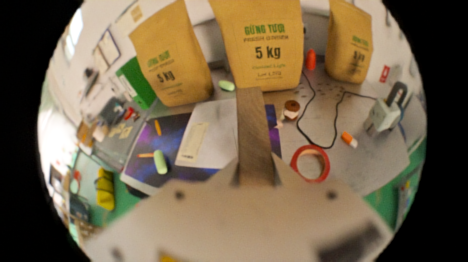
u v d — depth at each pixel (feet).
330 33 0.994
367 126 0.762
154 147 1.338
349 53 0.922
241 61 1.176
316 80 1.462
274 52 1.041
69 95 2.660
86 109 3.916
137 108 2.244
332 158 0.800
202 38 1.880
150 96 2.058
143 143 1.439
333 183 0.177
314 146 0.864
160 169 1.009
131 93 1.708
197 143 1.224
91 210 2.807
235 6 0.783
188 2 1.235
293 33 0.857
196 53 1.208
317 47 1.665
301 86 1.436
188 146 1.225
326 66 1.461
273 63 1.147
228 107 1.457
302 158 0.890
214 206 0.173
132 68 1.517
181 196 0.191
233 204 0.178
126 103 2.836
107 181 3.772
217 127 1.299
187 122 1.466
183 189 0.222
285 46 0.978
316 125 1.037
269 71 1.230
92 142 2.156
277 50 1.021
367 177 0.545
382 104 0.479
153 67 1.194
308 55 1.488
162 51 1.057
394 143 0.488
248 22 0.860
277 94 1.426
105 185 3.479
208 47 2.040
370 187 0.474
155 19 0.835
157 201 0.168
